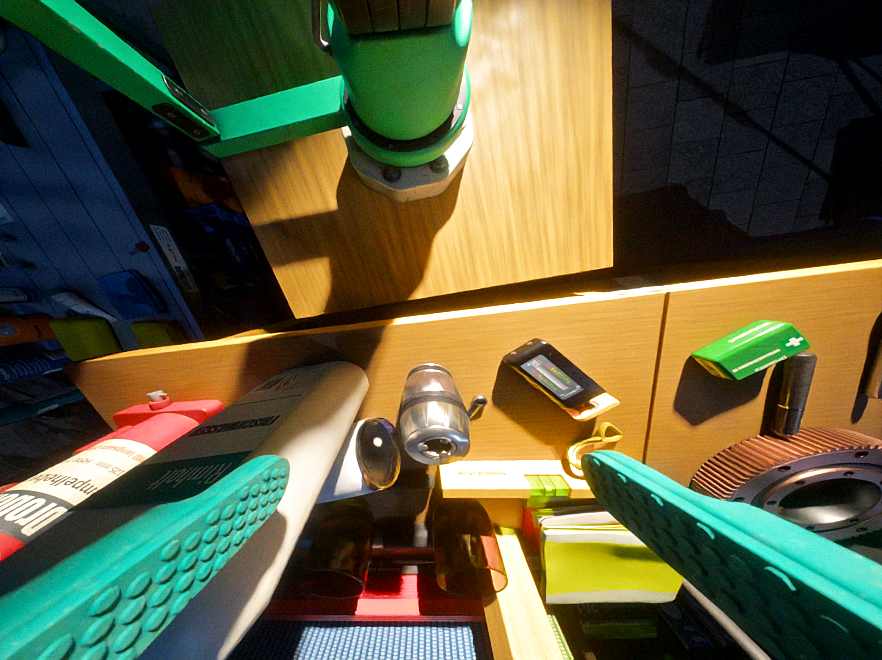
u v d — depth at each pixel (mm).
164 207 894
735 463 251
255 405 156
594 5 261
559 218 335
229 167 331
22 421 1310
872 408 237
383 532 316
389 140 231
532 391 247
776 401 235
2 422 434
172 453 116
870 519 250
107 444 201
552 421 259
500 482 251
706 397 241
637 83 715
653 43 684
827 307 205
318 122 243
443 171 282
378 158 250
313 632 318
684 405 245
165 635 58
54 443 1360
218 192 826
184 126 221
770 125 736
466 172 321
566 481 248
